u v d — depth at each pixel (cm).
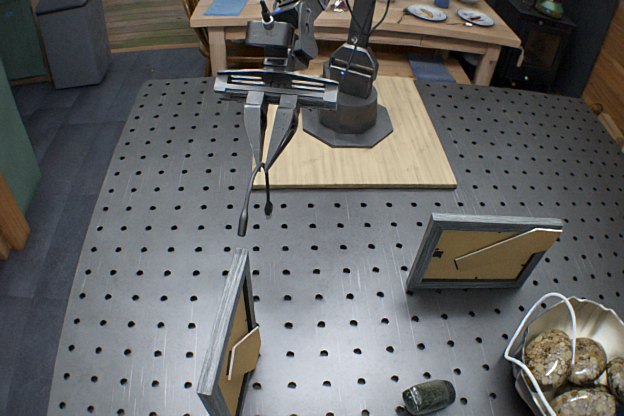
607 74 237.5
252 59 208.1
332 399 60.1
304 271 74.8
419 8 190.3
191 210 82.0
